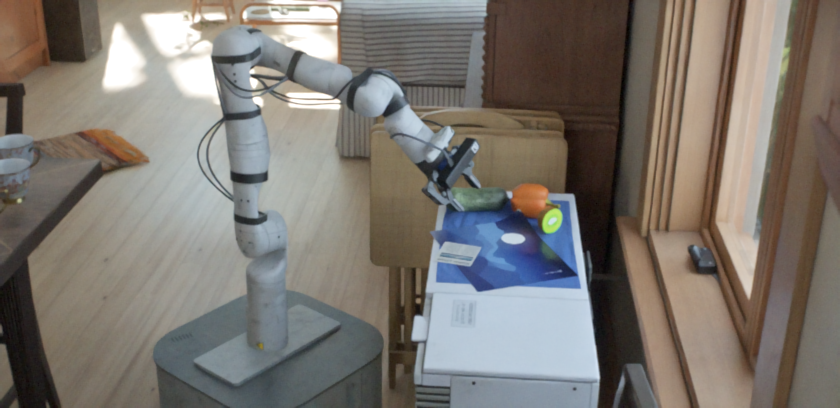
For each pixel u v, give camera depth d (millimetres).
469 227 2252
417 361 1797
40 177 2260
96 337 3099
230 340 2500
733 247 2108
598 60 2753
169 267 3507
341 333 2552
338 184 4160
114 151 4399
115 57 5759
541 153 2554
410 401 2813
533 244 2179
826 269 1090
